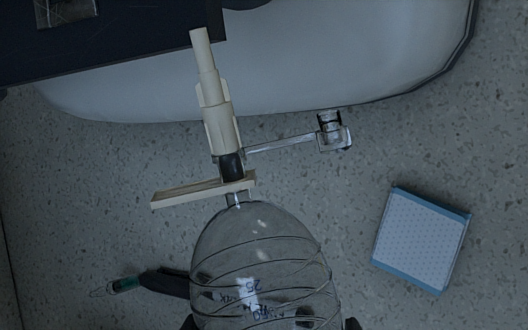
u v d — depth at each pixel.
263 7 0.515
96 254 0.690
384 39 0.486
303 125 0.589
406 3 0.478
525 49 0.512
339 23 0.494
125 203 0.670
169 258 0.655
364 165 0.570
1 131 0.728
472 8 0.511
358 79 0.499
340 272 0.587
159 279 0.646
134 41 0.390
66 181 0.698
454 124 0.538
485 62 0.525
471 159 0.535
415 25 0.480
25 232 0.726
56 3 0.407
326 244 0.590
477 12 0.517
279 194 0.604
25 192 0.722
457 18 0.495
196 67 0.543
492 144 0.528
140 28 0.387
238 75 0.530
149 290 0.668
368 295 0.578
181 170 0.642
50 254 0.715
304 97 0.519
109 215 0.679
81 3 0.399
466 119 0.534
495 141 0.527
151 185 0.656
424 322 0.561
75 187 0.694
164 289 0.643
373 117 0.564
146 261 0.666
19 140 0.719
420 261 0.546
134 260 0.672
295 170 0.596
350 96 0.511
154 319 0.668
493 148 0.528
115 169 0.672
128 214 0.670
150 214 0.660
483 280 0.539
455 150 0.540
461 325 0.549
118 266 0.680
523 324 0.529
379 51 0.488
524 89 0.515
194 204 0.639
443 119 0.541
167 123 0.644
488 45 0.523
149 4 0.384
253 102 0.535
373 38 0.488
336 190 0.582
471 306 0.544
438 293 0.541
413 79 0.508
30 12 0.419
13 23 0.425
